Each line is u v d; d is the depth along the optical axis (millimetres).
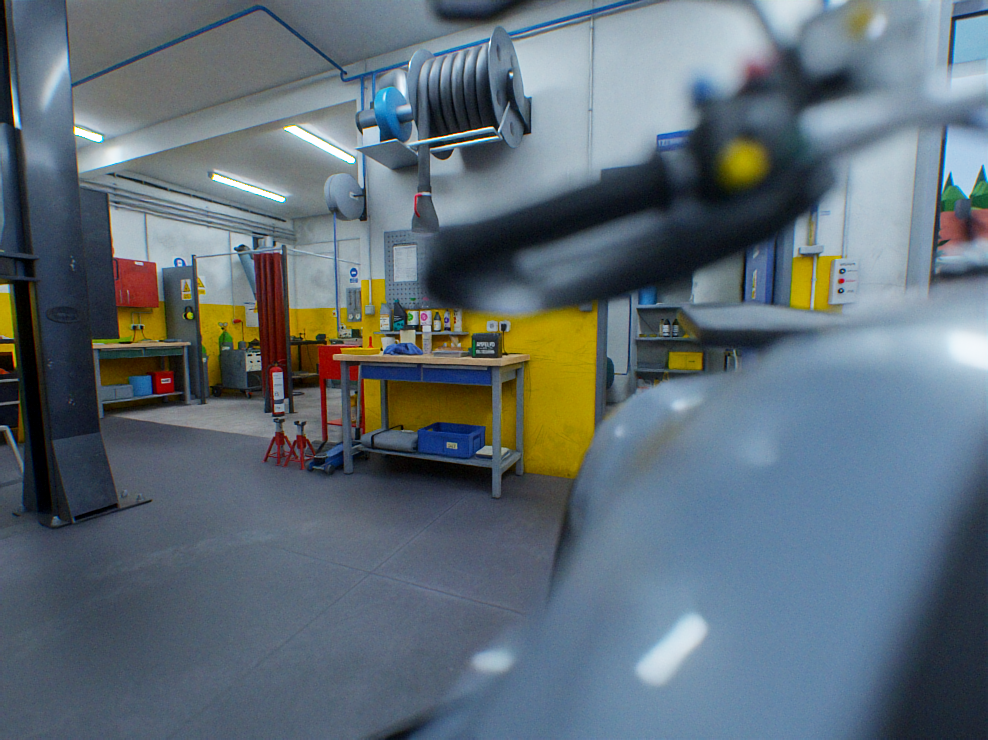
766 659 97
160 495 2712
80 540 2122
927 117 202
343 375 3052
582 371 2944
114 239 5600
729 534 128
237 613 1583
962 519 95
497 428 2628
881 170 2237
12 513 2427
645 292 339
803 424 151
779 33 239
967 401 127
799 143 193
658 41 2583
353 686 1260
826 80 246
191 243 6523
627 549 159
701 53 2502
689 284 5726
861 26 209
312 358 8391
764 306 849
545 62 2850
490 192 3081
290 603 1644
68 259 2315
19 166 2153
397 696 1225
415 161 3215
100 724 1125
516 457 2976
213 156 5259
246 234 7349
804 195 288
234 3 2776
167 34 3062
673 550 136
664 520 153
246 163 5490
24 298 2364
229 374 6591
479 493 2763
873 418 137
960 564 89
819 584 103
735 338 605
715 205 229
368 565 1915
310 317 8316
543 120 2890
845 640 91
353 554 2008
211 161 5416
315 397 6672
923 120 203
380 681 1278
